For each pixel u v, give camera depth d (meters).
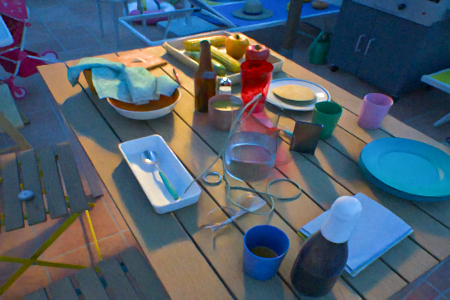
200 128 0.945
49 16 3.529
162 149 0.848
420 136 0.964
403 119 2.315
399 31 2.156
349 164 0.855
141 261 0.913
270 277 0.596
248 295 0.578
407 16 2.064
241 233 0.678
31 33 3.163
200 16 3.581
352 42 2.475
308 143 0.855
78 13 3.639
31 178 1.132
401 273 0.624
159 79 1.001
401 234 0.670
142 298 1.273
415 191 0.742
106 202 1.627
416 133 0.974
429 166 0.827
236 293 0.580
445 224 0.719
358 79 2.745
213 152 0.867
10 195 1.071
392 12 2.131
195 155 0.855
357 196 0.744
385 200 0.765
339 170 0.836
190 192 0.748
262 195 0.759
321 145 0.910
